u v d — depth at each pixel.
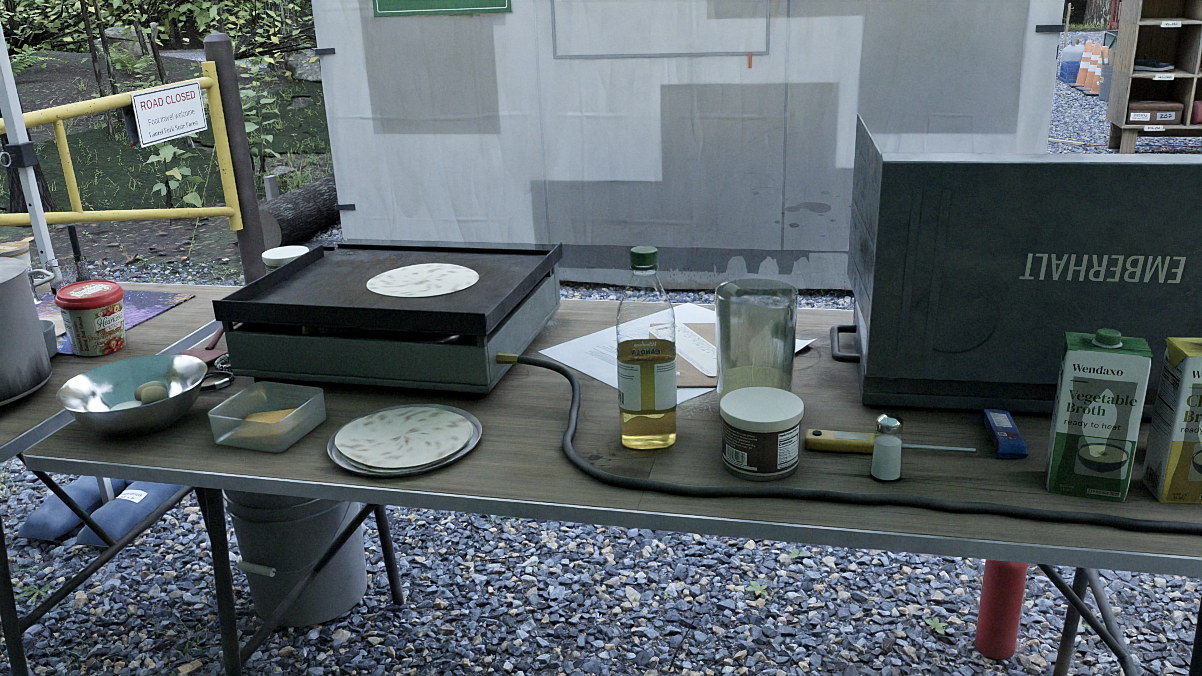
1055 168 1.154
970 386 1.365
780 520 1.144
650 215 4.128
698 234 4.120
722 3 3.750
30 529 2.503
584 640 2.087
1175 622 2.057
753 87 3.831
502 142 4.154
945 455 1.275
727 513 1.164
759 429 1.199
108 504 2.535
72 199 3.293
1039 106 3.640
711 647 2.051
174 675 2.015
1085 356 1.103
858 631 2.080
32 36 10.380
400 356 1.481
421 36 4.074
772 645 2.029
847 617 2.122
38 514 2.522
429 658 2.054
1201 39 6.200
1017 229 1.202
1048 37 3.549
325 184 5.563
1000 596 1.910
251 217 4.273
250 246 4.310
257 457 1.347
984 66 3.628
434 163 4.272
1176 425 1.104
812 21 3.702
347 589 2.191
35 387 1.549
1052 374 1.297
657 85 3.909
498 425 1.413
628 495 1.212
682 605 2.182
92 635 2.171
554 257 1.743
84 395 1.465
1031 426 1.341
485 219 4.315
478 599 2.229
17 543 2.544
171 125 3.745
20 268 1.535
